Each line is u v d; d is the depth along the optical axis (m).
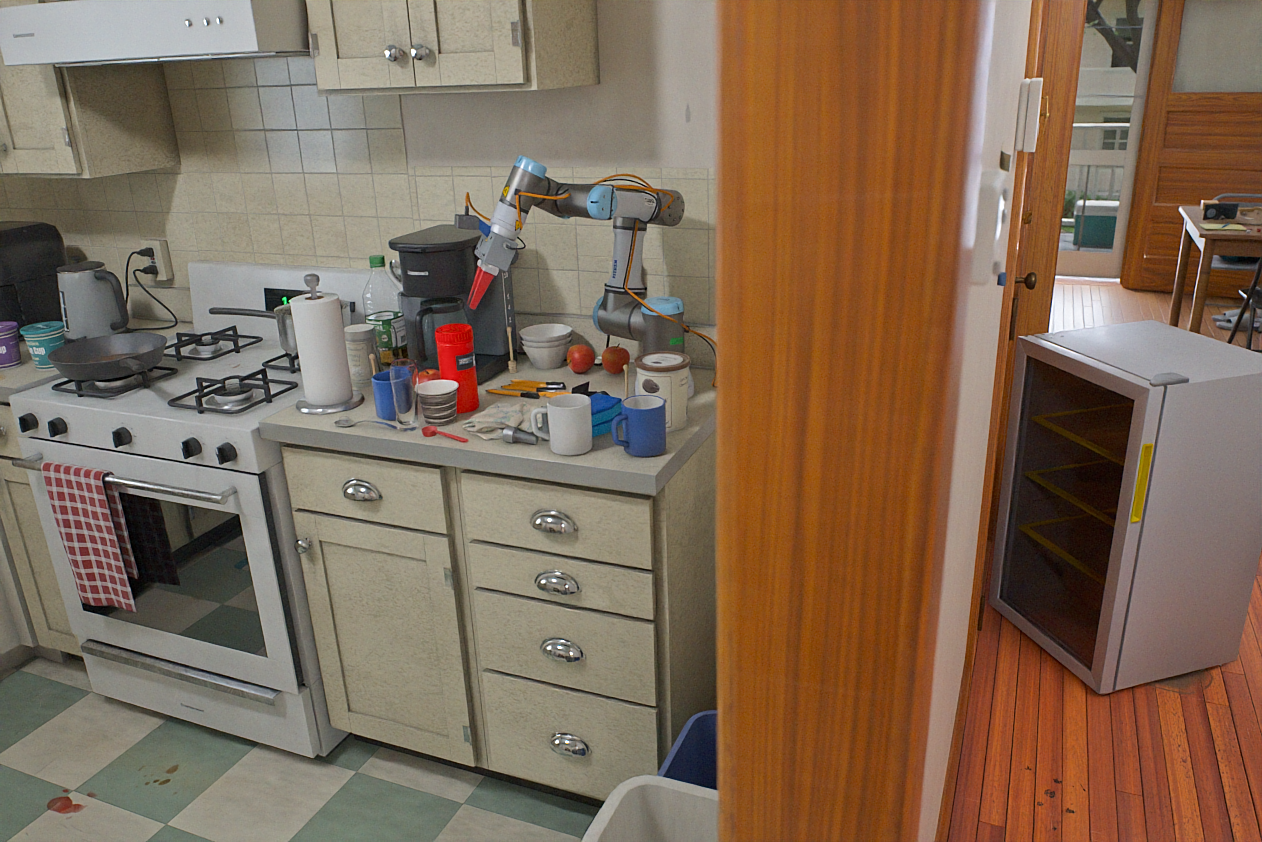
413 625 2.116
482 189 2.355
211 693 2.397
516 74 1.878
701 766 1.817
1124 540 2.345
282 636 2.198
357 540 2.082
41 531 2.541
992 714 2.470
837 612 0.699
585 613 1.906
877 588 0.680
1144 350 2.477
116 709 2.615
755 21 0.581
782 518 0.690
